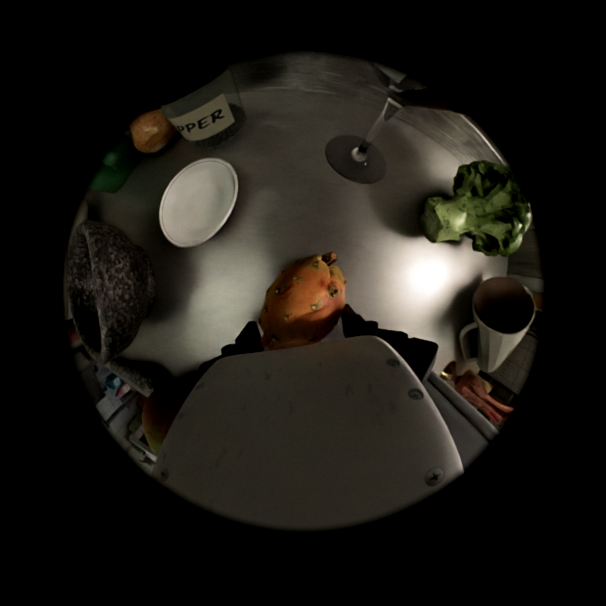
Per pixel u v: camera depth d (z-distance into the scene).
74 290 0.059
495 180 0.066
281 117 0.131
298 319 0.116
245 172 0.146
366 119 0.135
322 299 0.116
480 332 0.157
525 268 0.338
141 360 0.176
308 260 0.127
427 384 0.093
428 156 0.148
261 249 0.163
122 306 0.086
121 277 0.085
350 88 0.099
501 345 0.112
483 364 0.176
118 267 0.081
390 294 0.180
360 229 0.165
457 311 0.195
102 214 0.121
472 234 0.151
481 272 0.188
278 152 0.143
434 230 0.135
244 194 0.151
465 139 0.090
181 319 0.169
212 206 0.145
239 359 0.078
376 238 0.168
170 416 0.105
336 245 0.167
